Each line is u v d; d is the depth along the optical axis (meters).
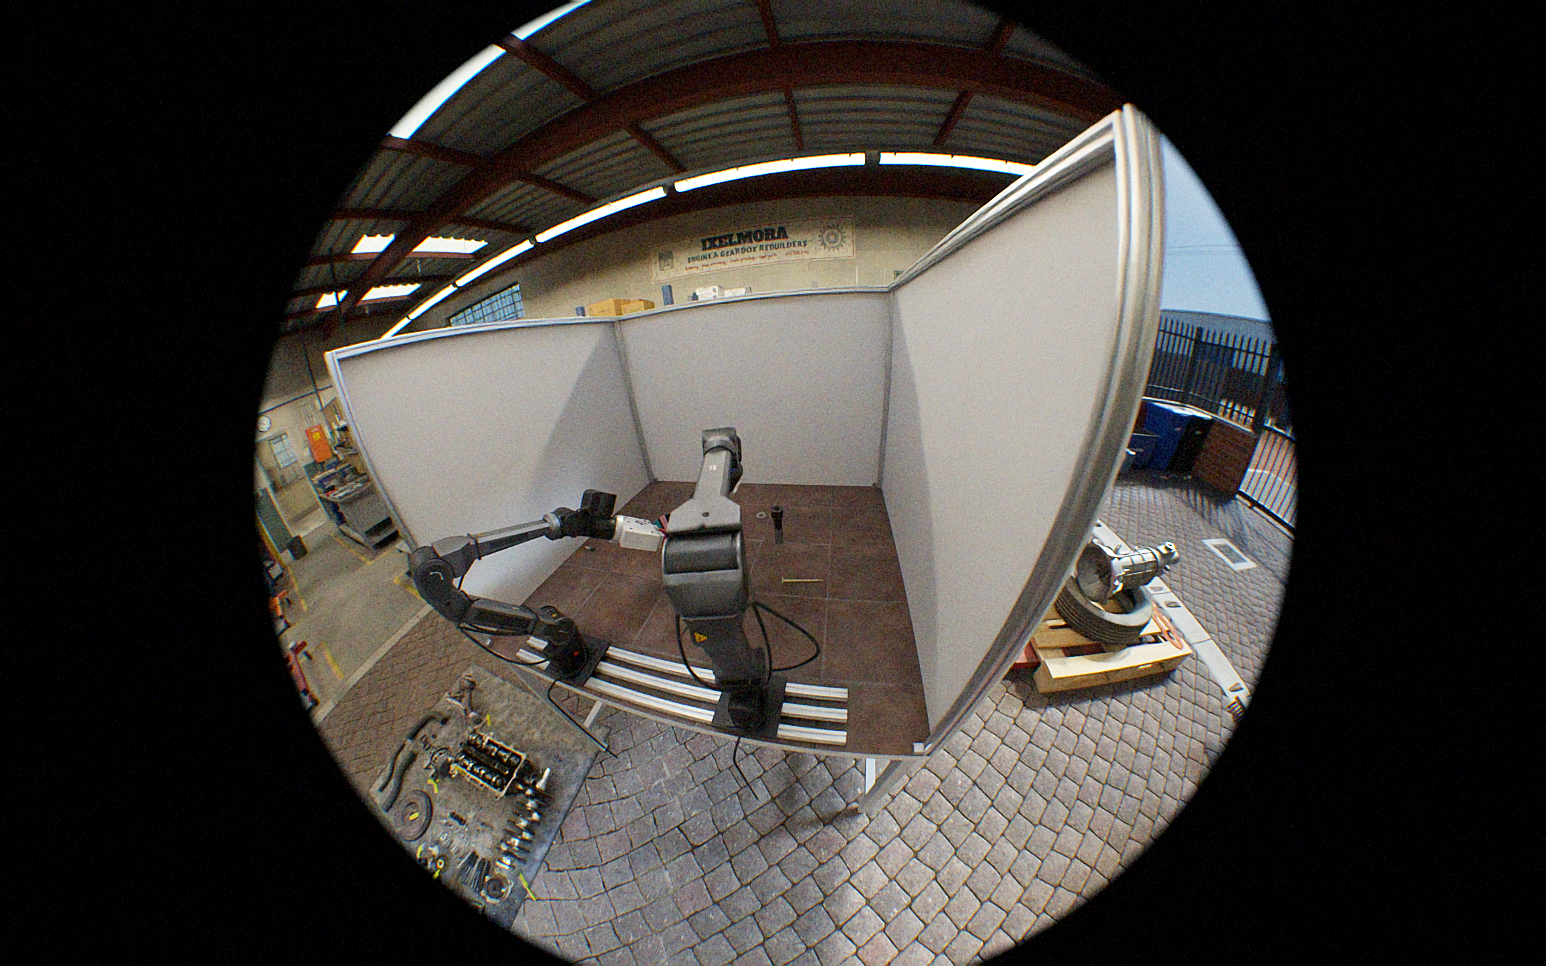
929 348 0.607
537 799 0.734
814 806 0.851
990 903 0.439
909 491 0.806
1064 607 1.239
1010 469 0.311
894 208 2.670
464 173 1.467
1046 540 0.217
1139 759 0.639
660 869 0.646
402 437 0.464
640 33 0.780
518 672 0.708
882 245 2.890
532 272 3.592
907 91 1.306
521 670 0.719
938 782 0.859
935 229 2.687
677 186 1.869
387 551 2.306
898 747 0.446
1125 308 0.121
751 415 1.281
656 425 1.385
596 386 1.114
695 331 1.153
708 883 0.618
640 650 0.667
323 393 2.832
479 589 0.656
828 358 1.116
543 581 0.881
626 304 3.128
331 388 2.981
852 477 1.328
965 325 0.415
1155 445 2.609
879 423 1.195
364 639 1.273
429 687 1.123
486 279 3.701
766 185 2.723
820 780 0.936
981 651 0.339
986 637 0.333
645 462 1.472
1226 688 0.633
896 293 0.901
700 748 1.066
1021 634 0.251
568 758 0.968
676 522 0.326
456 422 0.596
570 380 0.979
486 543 0.416
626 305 2.937
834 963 0.374
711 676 0.589
